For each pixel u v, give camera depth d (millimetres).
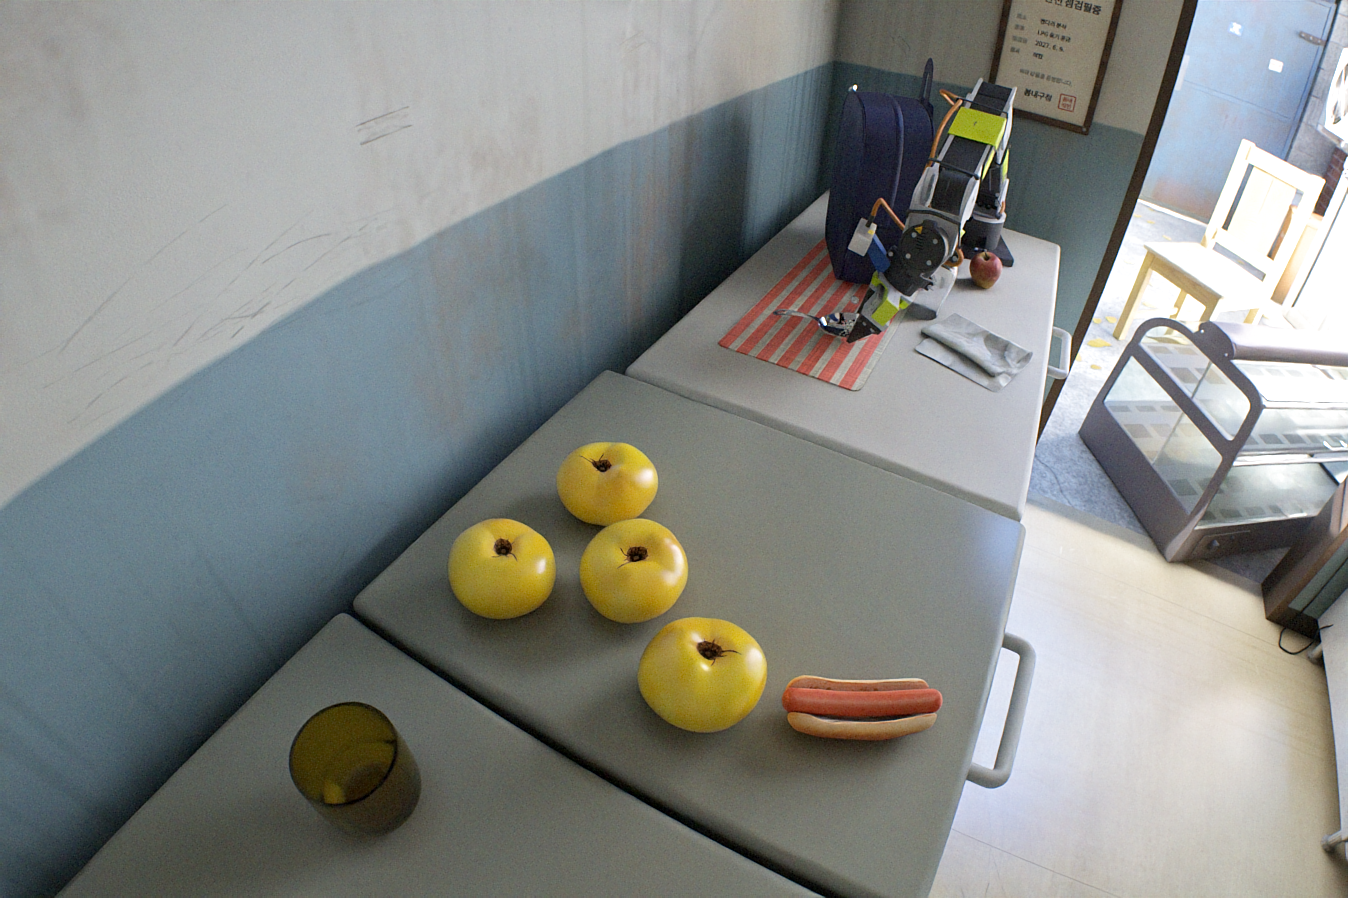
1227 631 1548
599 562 559
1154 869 1112
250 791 456
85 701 434
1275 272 2164
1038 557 1772
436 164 587
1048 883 1125
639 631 583
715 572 632
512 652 564
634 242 958
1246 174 3695
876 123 944
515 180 690
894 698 493
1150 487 1813
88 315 363
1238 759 1269
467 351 729
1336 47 2813
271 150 438
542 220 757
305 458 579
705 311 1049
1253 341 1466
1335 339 1531
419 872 424
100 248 354
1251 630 1544
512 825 454
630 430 785
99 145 327
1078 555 1774
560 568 633
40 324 335
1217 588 1663
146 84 337
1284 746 1273
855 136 992
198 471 482
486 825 453
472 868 428
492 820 456
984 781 494
